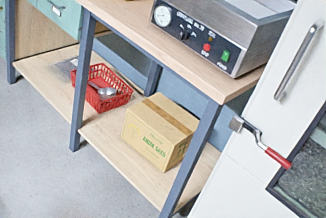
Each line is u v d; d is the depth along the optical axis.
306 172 1.155
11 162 1.678
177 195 1.356
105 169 1.803
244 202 1.066
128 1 1.331
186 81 1.120
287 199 0.962
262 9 1.246
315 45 0.751
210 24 1.034
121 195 1.706
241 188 1.054
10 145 1.756
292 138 0.875
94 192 1.678
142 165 1.666
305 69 0.787
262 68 1.185
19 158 1.710
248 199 1.050
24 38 1.989
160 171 1.666
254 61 1.090
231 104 1.768
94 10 1.247
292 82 0.821
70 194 1.633
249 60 1.049
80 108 1.645
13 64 2.011
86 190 1.675
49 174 1.687
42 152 1.779
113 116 1.876
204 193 1.176
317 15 0.723
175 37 1.143
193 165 1.257
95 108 1.872
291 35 0.781
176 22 1.117
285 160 0.862
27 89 2.114
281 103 0.862
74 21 1.372
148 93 2.052
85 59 1.463
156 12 1.158
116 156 1.667
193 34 1.089
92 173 1.762
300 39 0.769
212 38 1.047
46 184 1.639
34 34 2.027
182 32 1.079
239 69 1.032
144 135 1.639
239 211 1.094
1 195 1.526
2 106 1.949
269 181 0.972
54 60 2.128
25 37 1.991
